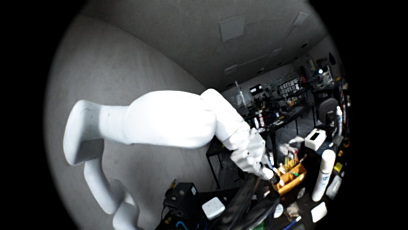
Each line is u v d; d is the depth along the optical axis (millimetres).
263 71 5112
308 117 1152
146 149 590
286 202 151
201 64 2294
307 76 2797
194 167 1099
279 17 599
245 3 568
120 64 512
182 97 114
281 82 5052
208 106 117
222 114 172
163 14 636
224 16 887
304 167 191
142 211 323
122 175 343
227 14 843
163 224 310
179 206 334
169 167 730
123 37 530
